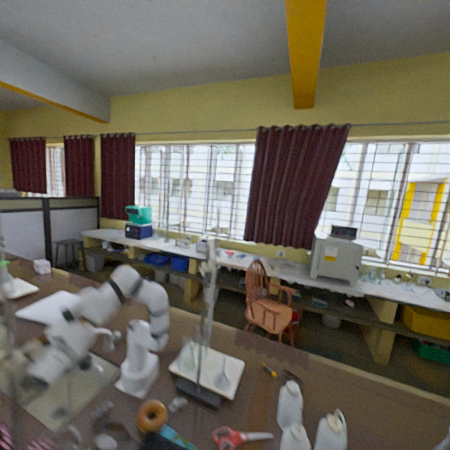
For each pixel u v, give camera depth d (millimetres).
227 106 3346
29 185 5537
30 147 5278
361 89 2658
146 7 2039
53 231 3850
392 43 2261
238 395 882
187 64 2928
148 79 3425
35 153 5215
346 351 2425
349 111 2734
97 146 4552
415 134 2510
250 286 2361
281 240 3230
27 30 2487
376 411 858
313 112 2894
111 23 2278
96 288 1674
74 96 3627
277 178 3059
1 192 5575
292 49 1757
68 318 615
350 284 2469
